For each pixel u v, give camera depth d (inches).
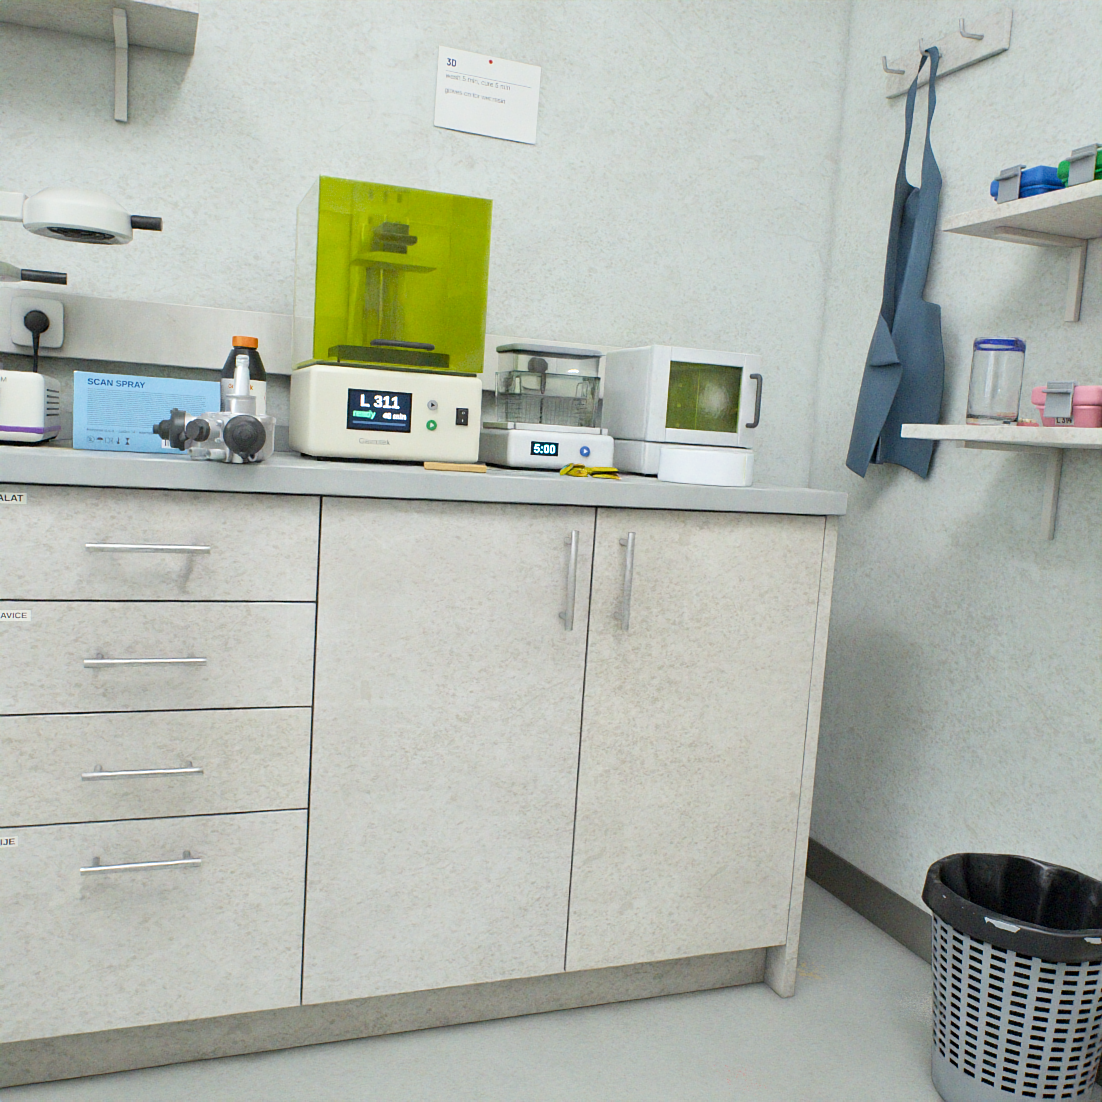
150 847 58.01
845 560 91.95
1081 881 65.63
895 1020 72.37
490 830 64.91
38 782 55.61
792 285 94.29
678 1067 65.30
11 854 55.59
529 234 85.40
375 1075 62.54
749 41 89.92
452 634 62.48
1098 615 67.37
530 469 76.14
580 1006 71.40
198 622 57.40
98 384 60.18
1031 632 72.44
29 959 56.56
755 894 72.33
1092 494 67.99
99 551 53.88
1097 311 67.93
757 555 69.02
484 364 83.56
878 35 89.23
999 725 74.98
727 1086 63.68
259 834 60.00
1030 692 72.42
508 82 83.11
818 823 94.82
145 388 61.23
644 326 89.87
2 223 72.50
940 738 80.51
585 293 87.67
